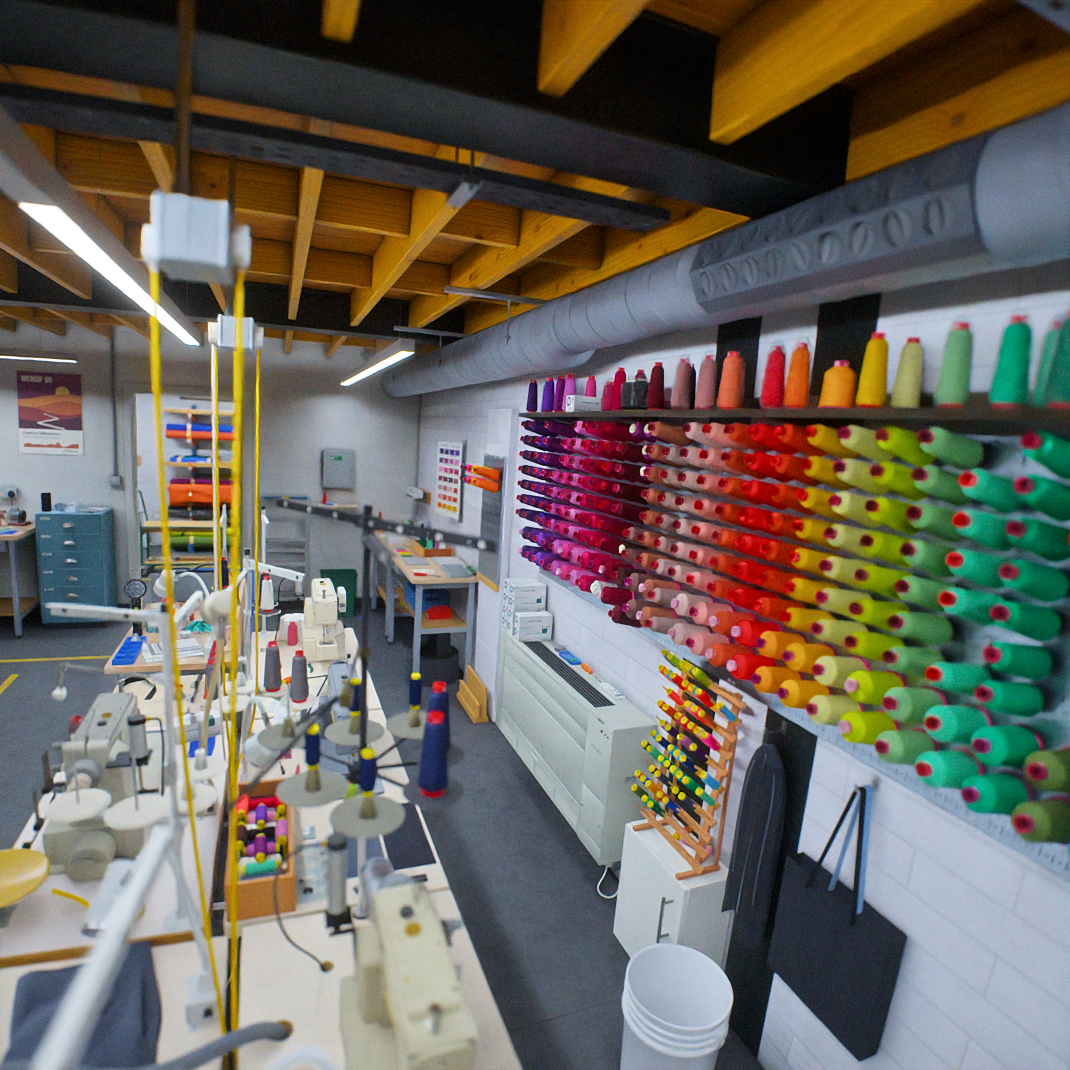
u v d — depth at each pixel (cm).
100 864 143.6
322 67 99.1
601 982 217.3
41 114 108.4
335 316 406.2
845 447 151.8
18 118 109.9
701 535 191.8
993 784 115.0
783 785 176.8
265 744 141.9
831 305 166.8
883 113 127.9
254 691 210.5
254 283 376.6
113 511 563.9
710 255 156.9
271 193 200.7
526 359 280.2
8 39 90.9
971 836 130.7
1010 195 90.9
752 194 140.0
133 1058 98.0
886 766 148.6
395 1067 96.5
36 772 315.3
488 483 392.7
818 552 156.7
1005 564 107.9
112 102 107.4
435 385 453.8
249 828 160.5
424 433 630.4
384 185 212.8
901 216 107.1
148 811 130.9
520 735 326.6
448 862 276.4
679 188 140.3
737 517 181.8
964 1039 129.1
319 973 126.4
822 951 158.4
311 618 306.2
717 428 186.3
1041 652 112.6
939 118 116.3
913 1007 141.1
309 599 311.1
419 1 109.7
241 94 108.5
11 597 537.2
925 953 139.2
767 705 186.7
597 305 214.7
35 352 463.9
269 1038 109.1
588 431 262.0
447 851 283.8
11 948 121.6
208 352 569.7
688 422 227.2
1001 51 104.4
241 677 204.5
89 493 554.4
